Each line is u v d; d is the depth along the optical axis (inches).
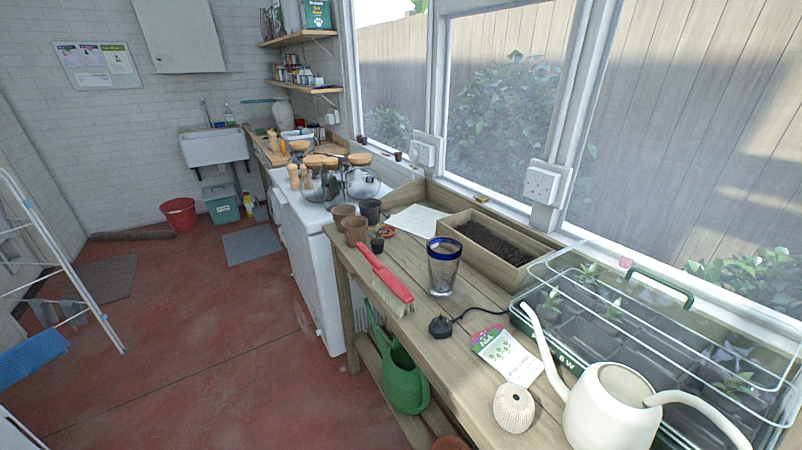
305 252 54.59
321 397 55.93
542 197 32.66
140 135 105.78
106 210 109.10
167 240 106.98
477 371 23.63
